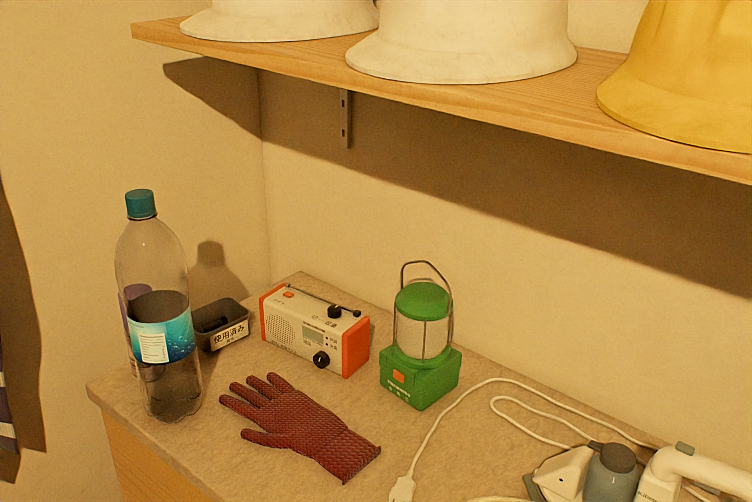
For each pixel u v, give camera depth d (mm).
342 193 1150
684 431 887
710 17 476
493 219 962
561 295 934
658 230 808
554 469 782
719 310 796
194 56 1064
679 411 881
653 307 850
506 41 623
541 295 957
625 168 807
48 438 1080
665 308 840
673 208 787
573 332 944
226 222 1236
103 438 1171
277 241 1325
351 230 1170
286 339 1055
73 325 1049
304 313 1018
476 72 603
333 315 1005
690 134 460
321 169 1162
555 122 522
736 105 476
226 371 1022
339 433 891
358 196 1127
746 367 800
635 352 891
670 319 841
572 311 932
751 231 740
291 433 888
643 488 710
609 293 884
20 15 841
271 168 1252
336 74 654
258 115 1213
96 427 1151
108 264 1063
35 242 955
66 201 972
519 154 895
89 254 1030
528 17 623
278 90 1159
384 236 1122
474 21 610
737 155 446
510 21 616
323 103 1099
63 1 877
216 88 1119
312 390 986
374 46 660
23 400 1022
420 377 918
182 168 1117
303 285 1253
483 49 621
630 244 839
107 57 950
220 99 1133
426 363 927
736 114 467
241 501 803
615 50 763
